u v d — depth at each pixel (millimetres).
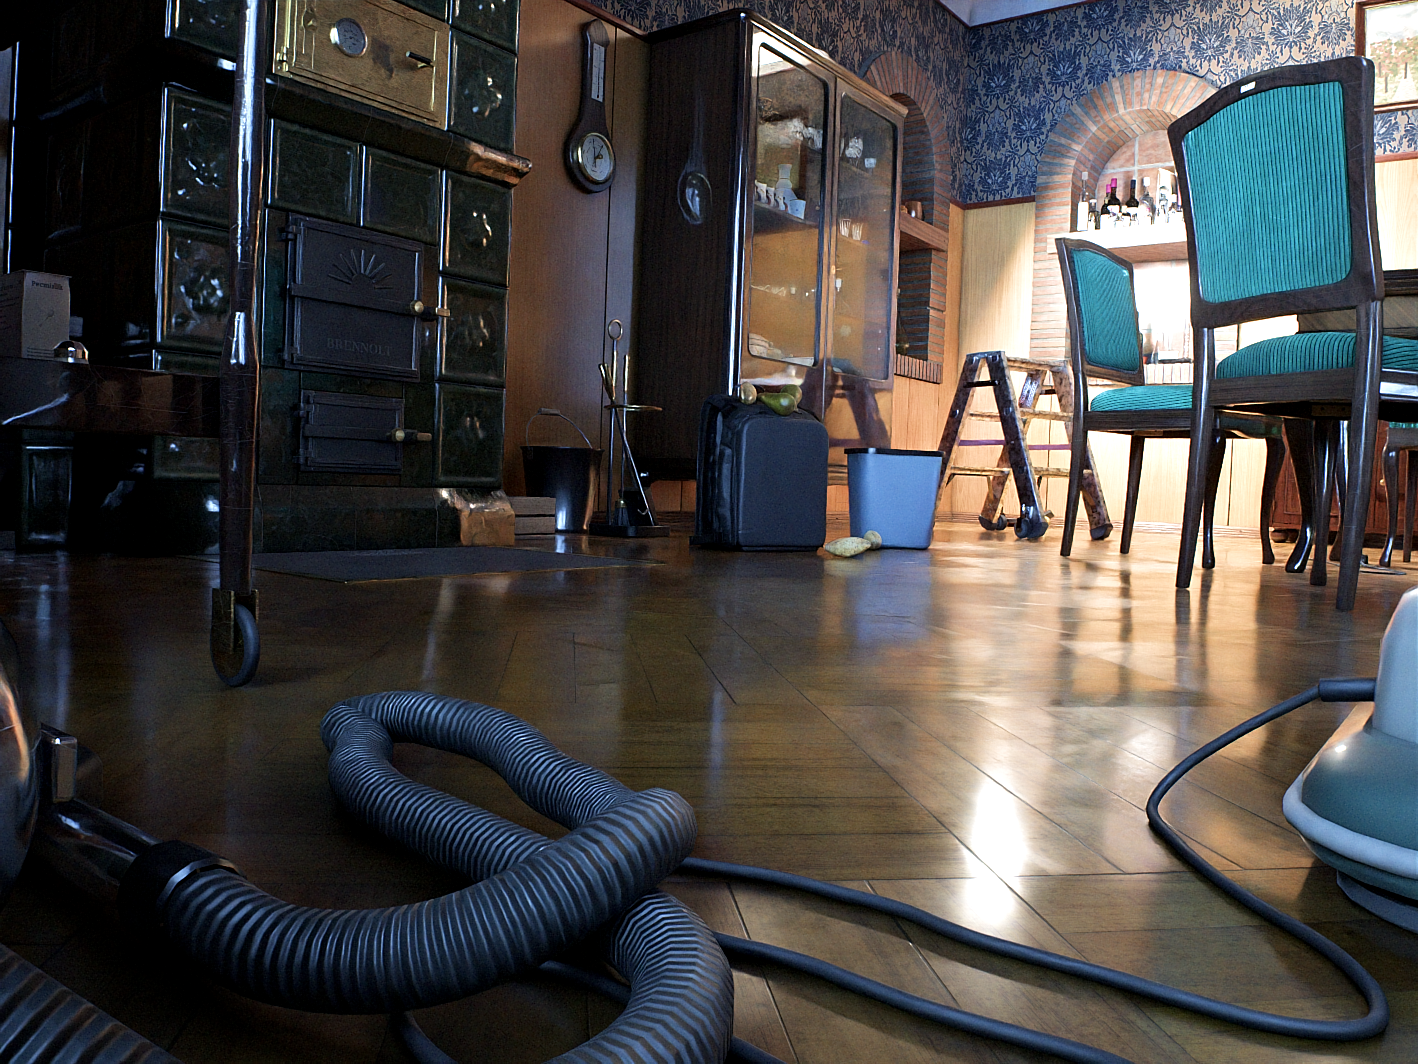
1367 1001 380
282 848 501
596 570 2082
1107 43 5724
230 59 2033
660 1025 279
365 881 466
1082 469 3113
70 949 383
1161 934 439
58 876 451
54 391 754
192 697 815
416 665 993
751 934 428
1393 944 431
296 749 679
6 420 730
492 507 2641
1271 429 3019
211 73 2008
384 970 322
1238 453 5345
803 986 384
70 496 2100
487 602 1500
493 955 326
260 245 2136
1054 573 2456
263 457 2170
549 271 3670
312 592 1533
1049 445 4722
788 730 791
